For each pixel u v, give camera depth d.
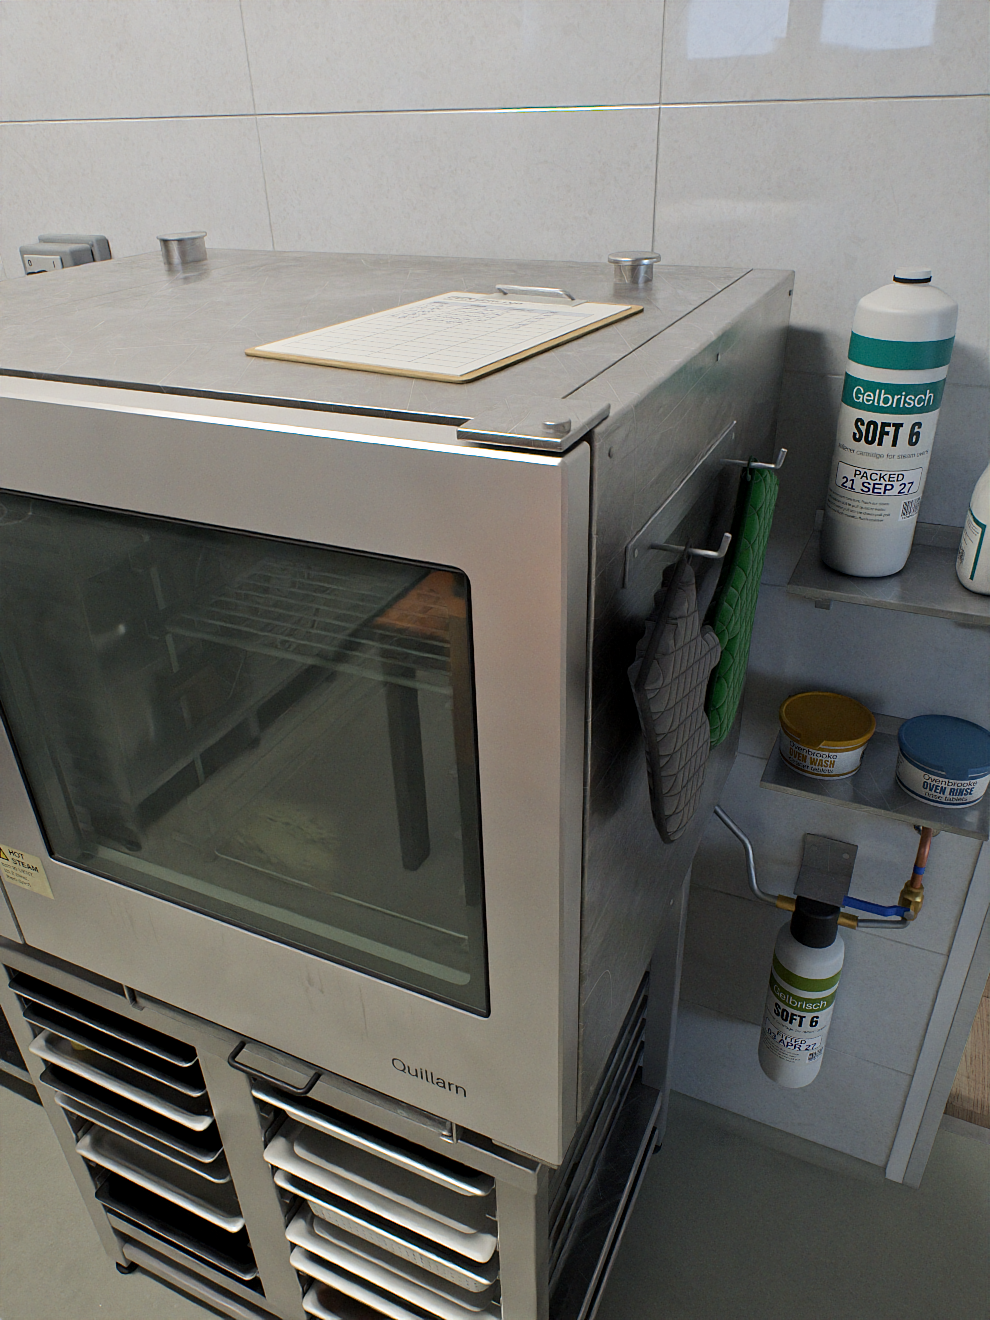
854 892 1.584
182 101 1.425
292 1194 1.325
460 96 1.254
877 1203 1.824
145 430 0.693
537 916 0.760
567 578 0.605
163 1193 1.457
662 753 0.772
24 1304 1.710
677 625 0.711
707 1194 1.848
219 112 1.408
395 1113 1.010
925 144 1.068
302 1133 1.271
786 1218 1.805
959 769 1.225
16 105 1.552
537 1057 0.847
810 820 1.554
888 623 1.344
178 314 0.984
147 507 0.729
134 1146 1.545
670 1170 1.891
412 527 0.633
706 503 0.930
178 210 1.516
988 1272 1.713
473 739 0.700
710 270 1.138
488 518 0.604
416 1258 1.250
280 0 1.294
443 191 1.323
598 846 0.808
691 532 0.896
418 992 0.878
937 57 1.028
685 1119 1.984
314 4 1.278
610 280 1.095
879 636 1.359
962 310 1.128
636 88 1.163
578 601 0.633
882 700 1.403
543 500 0.582
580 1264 1.547
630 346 0.803
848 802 1.287
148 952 1.057
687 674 0.770
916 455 1.101
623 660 0.765
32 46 1.489
